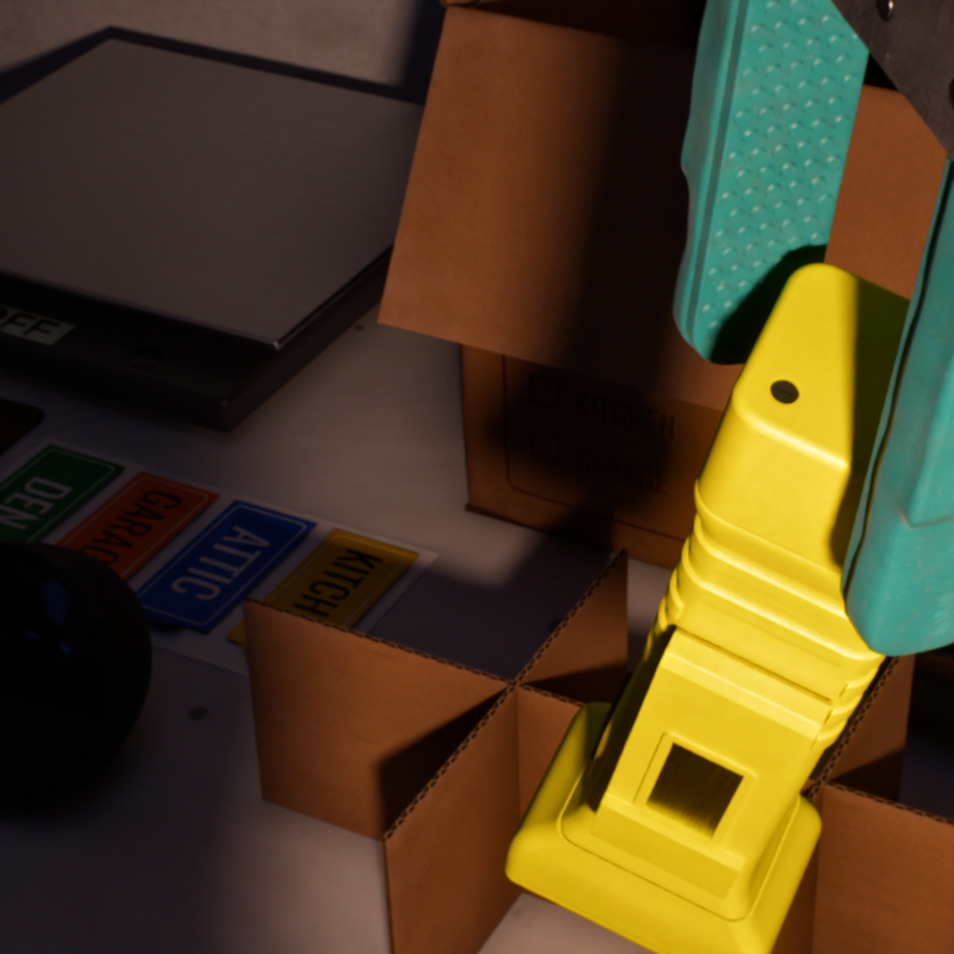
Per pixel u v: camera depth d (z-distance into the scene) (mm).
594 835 491
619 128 1011
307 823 994
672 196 1001
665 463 1117
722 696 430
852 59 378
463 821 883
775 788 448
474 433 1165
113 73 1545
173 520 1183
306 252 1330
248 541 1167
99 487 1209
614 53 1013
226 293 1290
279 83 1530
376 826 980
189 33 1670
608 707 541
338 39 1611
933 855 843
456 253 1041
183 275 1307
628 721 475
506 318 1031
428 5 1563
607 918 535
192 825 993
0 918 946
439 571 1149
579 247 1018
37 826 993
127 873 969
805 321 385
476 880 909
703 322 408
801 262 405
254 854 978
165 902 954
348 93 1517
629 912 527
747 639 428
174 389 1243
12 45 1755
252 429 1261
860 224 968
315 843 984
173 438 1253
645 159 1006
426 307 1046
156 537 1170
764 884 520
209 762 1028
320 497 1205
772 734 432
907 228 960
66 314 1308
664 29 1278
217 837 987
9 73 1771
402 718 939
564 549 1165
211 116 1487
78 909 951
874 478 347
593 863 519
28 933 939
